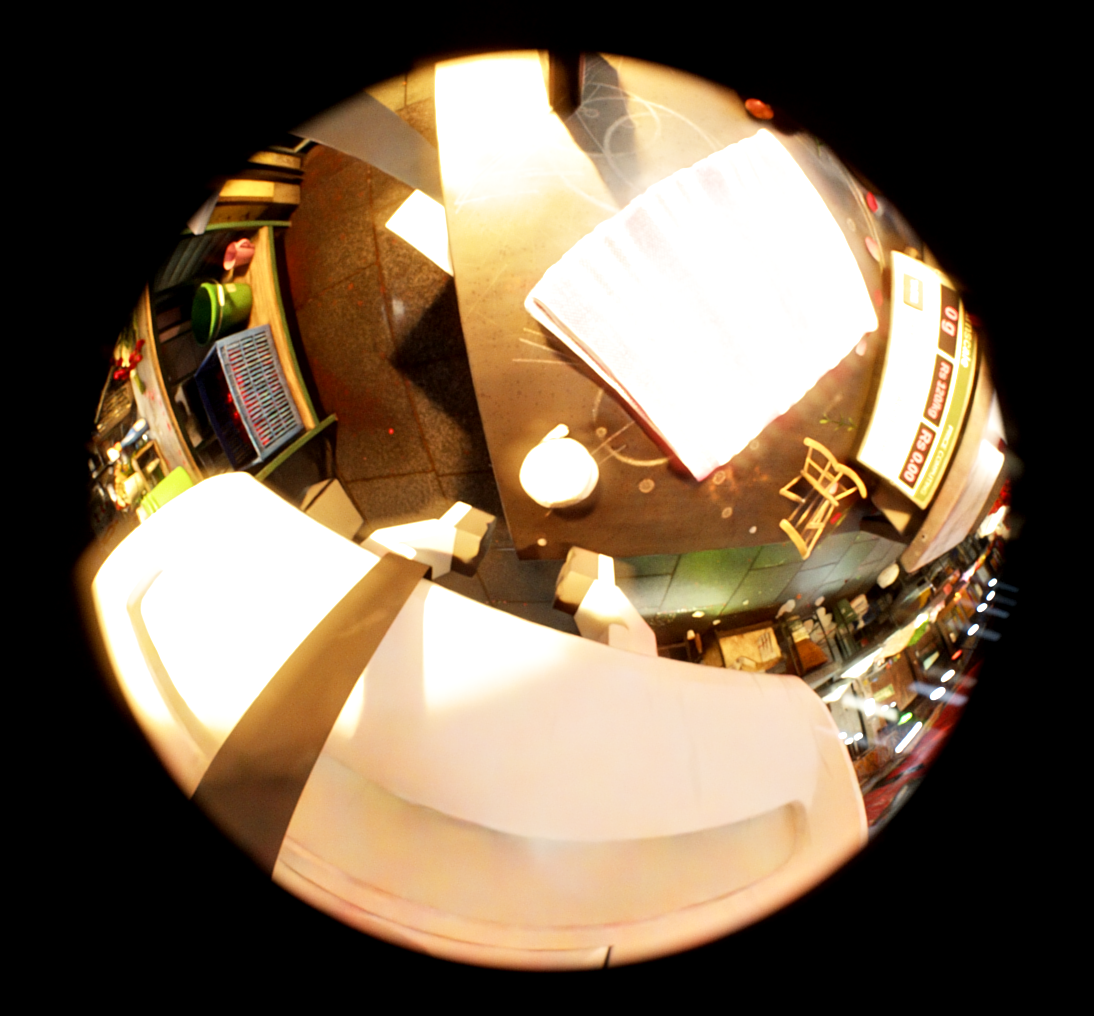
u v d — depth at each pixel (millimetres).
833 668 1479
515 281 124
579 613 87
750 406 144
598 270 101
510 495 227
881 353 92
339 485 1295
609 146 56
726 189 56
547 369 160
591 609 81
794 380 124
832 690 1769
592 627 80
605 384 164
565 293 107
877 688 2161
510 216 95
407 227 534
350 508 1373
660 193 66
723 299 108
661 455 195
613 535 251
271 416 702
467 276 121
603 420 181
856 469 174
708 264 96
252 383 570
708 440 160
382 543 63
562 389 169
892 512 130
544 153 63
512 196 86
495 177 75
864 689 1746
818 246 58
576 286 107
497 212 93
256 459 750
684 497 218
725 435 157
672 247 93
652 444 190
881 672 1557
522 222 98
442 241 594
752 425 150
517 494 226
